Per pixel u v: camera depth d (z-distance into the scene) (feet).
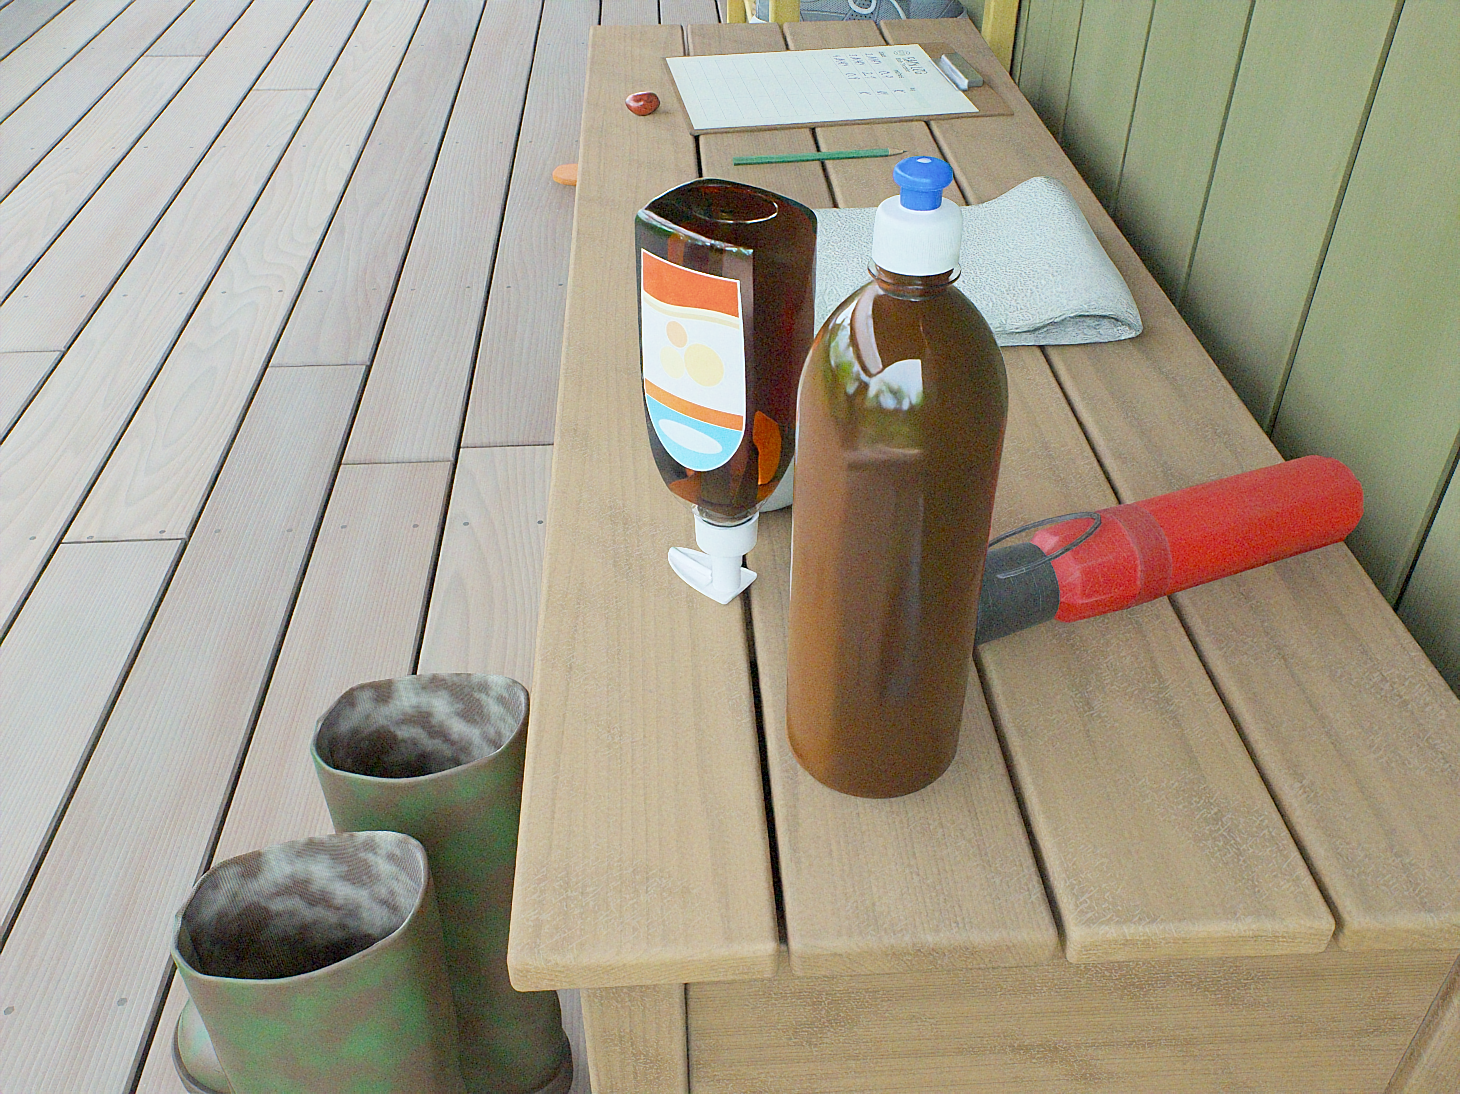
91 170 7.705
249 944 2.310
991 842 1.828
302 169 7.733
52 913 3.528
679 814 1.869
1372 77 2.710
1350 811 1.874
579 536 2.398
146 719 4.105
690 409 1.970
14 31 9.851
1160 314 3.087
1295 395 3.062
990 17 5.210
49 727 4.080
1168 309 3.107
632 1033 1.841
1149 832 1.843
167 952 3.428
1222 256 3.429
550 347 6.017
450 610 4.523
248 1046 2.116
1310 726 2.008
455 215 7.209
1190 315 3.646
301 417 5.531
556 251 6.840
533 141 8.105
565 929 1.715
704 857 1.808
